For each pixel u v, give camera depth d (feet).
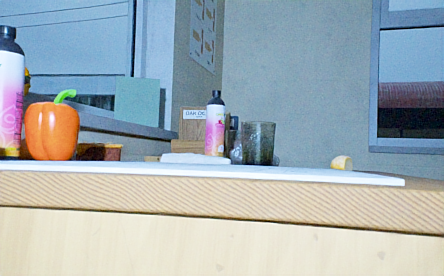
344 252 0.900
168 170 1.127
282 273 0.926
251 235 0.946
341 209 0.875
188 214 0.956
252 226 0.947
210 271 0.962
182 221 0.984
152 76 5.830
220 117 4.012
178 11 5.943
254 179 1.015
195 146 5.020
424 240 0.868
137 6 5.765
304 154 7.881
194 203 0.947
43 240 1.061
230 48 8.338
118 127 4.137
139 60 5.709
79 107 4.363
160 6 5.868
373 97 8.036
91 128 3.793
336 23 7.907
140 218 1.008
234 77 8.281
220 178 1.001
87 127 3.680
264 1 8.244
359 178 1.048
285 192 0.903
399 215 0.850
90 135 3.856
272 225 0.937
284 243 0.929
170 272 0.983
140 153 4.850
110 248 1.020
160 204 0.965
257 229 0.944
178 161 3.292
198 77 6.866
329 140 7.796
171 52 5.789
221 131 4.016
